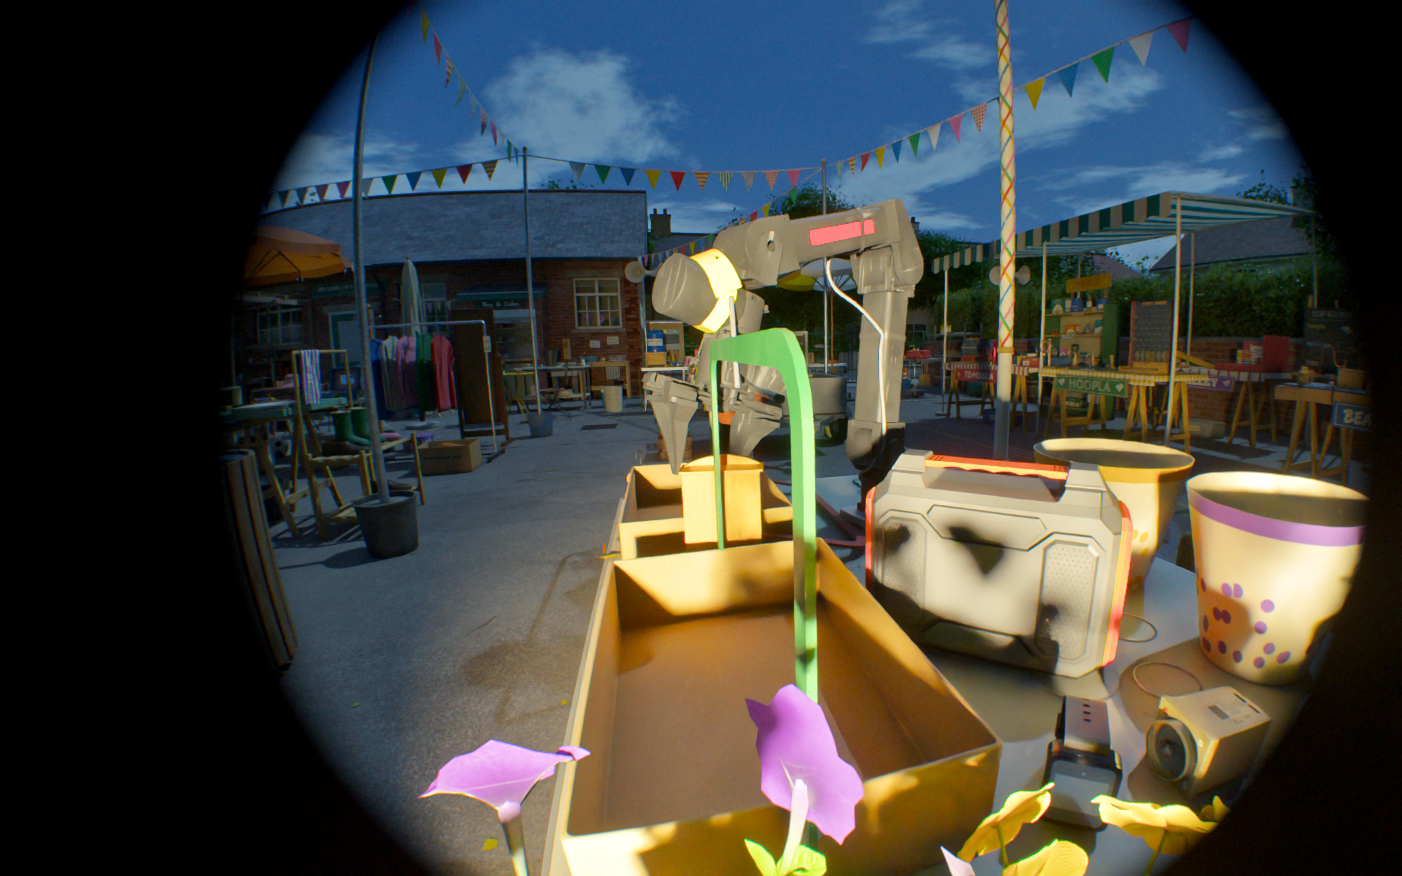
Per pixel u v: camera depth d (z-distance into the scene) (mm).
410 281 6439
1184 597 501
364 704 1240
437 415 7952
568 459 4560
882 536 439
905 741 328
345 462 2452
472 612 1815
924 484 432
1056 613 373
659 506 860
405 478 3884
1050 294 9173
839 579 461
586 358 10250
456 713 1258
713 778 299
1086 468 391
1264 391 4558
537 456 4714
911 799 224
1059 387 4733
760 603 510
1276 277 5258
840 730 341
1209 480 441
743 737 336
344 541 2476
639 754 318
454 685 1378
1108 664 384
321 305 9121
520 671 1470
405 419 7830
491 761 81
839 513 821
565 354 10592
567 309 10492
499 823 925
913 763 308
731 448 568
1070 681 385
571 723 350
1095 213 4037
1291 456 2787
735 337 302
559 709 1308
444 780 74
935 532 416
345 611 1749
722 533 488
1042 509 378
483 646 1594
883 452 706
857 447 725
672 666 418
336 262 4915
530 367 8585
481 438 5801
